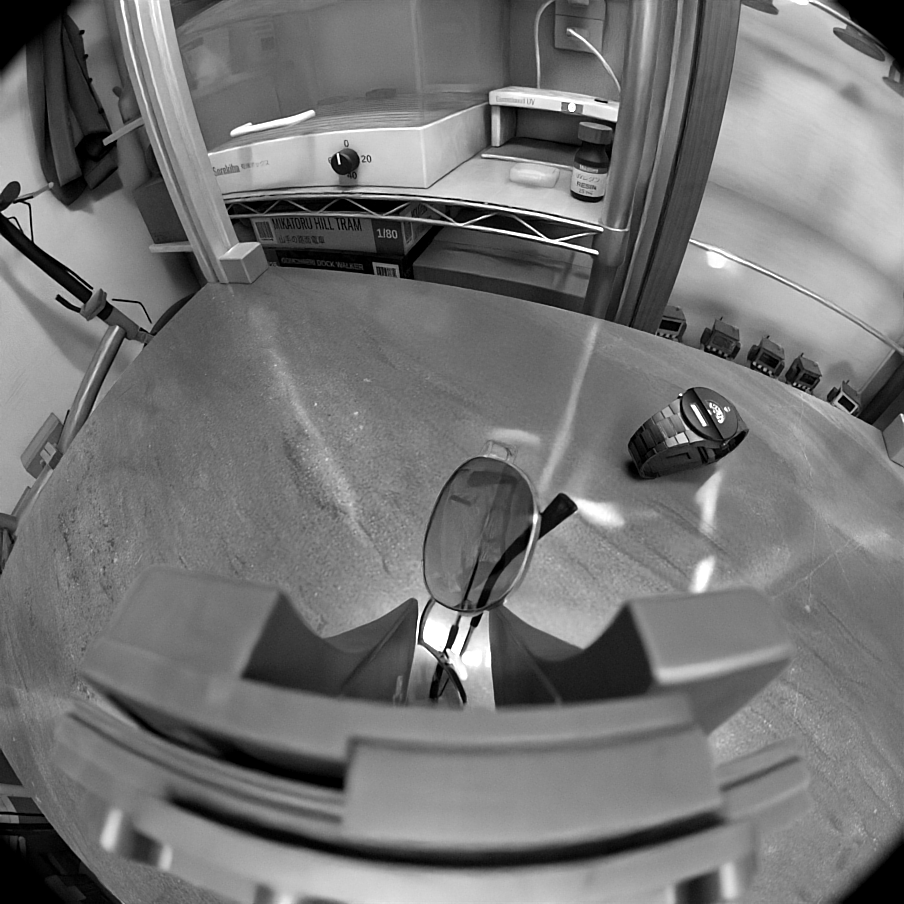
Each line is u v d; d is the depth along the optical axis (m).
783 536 0.215
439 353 0.313
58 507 0.247
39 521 0.239
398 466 0.258
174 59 0.181
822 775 0.119
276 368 0.314
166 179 0.283
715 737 0.155
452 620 0.205
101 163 0.570
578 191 0.330
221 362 0.324
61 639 0.184
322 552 0.228
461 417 0.278
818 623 0.179
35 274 0.587
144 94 0.192
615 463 0.253
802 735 0.141
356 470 0.258
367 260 0.551
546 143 0.452
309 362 0.315
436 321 0.334
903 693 0.127
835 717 0.140
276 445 0.271
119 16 0.101
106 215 0.728
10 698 0.144
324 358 0.316
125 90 0.380
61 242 0.626
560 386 0.290
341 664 0.057
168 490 0.254
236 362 0.322
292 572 0.222
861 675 0.149
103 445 0.281
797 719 0.148
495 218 0.588
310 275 0.391
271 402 0.294
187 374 0.320
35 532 0.232
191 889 0.100
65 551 0.224
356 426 0.277
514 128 0.455
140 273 0.940
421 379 0.298
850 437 0.256
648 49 0.160
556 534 0.230
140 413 0.299
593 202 0.337
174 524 0.239
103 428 0.293
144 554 0.226
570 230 0.565
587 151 0.294
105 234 0.756
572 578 0.215
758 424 0.267
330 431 0.276
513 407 0.281
